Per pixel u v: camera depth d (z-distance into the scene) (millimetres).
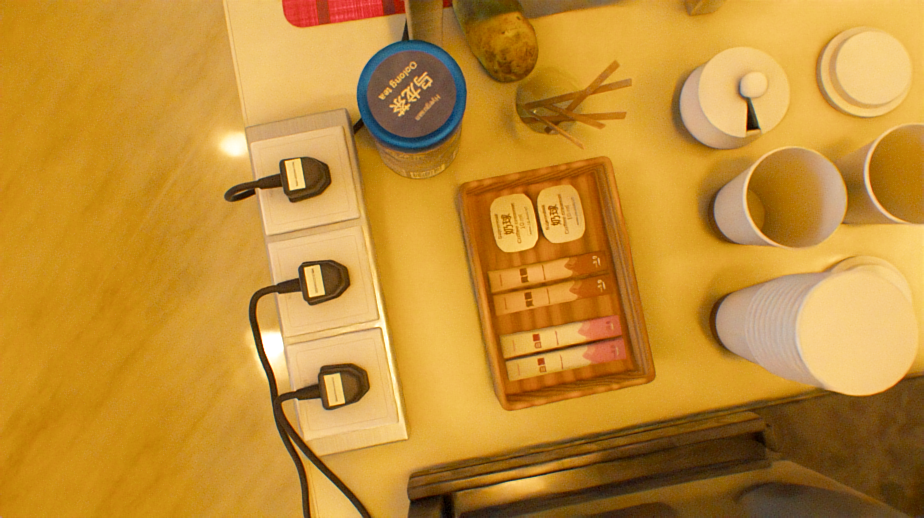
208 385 1492
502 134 612
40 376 1494
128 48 1535
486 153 611
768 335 466
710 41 616
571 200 587
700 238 606
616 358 576
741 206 513
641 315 548
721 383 599
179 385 1492
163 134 1524
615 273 592
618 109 613
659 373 600
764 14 618
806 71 615
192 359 1495
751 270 605
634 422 597
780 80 548
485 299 549
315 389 539
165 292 1504
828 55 607
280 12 618
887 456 566
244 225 1512
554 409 598
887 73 597
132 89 1529
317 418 559
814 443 567
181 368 1494
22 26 1538
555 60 615
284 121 582
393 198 609
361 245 567
